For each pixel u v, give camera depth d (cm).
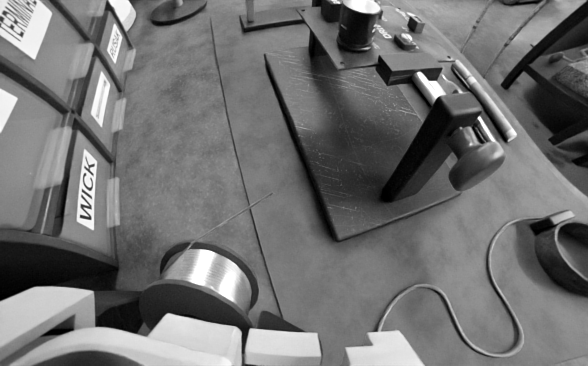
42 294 7.5
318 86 25.3
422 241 20.0
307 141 22.3
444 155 15.0
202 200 21.2
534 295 17.7
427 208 20.1
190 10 34.2
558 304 17.5
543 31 192.1
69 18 18.2
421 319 17.1
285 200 21.2
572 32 150.6
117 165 22.3
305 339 7.9
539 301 17.5
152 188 21.4
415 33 16.9
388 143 22.6
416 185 18.2
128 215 20.1
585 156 116.5
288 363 7.0
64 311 6.8
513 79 139.4
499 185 22.7
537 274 18.5
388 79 14.3
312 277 18.6
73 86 16.7
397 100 25.1
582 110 113.3
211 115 25.2
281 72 26.1
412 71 14.0
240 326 11.3
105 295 10.1
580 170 118.7
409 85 28.0
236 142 23.4
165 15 33.6
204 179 22.0
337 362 15.7
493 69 158.1
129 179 21.7
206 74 27.9
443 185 21.0
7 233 10.1
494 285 17.9
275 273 18.6
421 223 20.7
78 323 7.3
